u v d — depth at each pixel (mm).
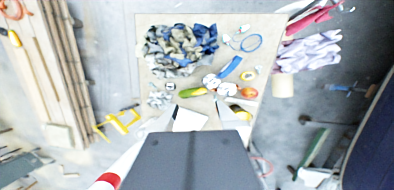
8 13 935
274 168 1499
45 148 1982
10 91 1638
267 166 1503
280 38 400
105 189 182
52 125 1263
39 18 916
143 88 534
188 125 460
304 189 1554
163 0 1028
